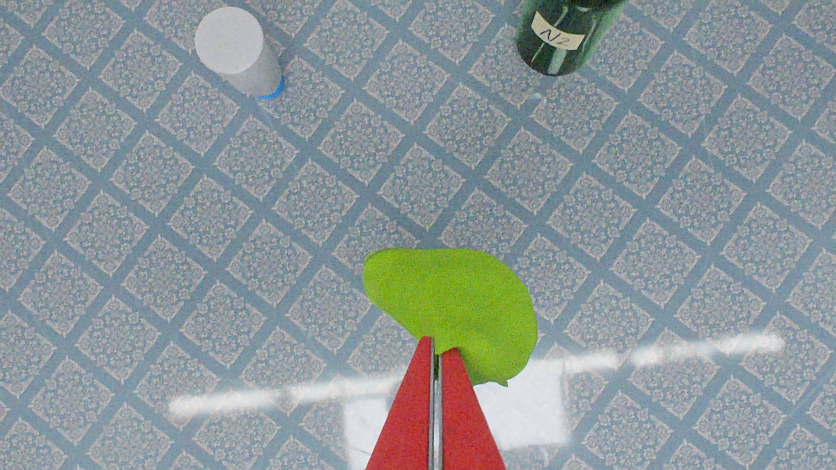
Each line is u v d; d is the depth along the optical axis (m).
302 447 0.538
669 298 0.534
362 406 0.539
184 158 0.558
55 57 0.569
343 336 0.543
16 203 0.562
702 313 0.532
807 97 0.540
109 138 0.562
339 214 0.549
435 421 0.535
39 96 0.567
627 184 0.541
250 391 0.543
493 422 0.533
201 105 0.560
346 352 0.542
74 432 0.547
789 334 0.528
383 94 0.554
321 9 0.561
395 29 0.558
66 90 0.566
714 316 0.531
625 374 0.531
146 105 0.562
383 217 0.548
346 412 0.539
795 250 0.532
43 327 0.554
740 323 0.530
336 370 0.541
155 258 0.554
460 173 0.547
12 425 0.550
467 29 0.555
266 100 0.558
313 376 0.542
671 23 0.548
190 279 0.551
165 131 0.560
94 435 0.546
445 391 0.174
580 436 0.530
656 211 0.539
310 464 0.537
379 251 0.264
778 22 0.545
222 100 0.560
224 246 0.552
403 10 0.558
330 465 0.537
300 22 0.561
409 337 0.541
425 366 0.184
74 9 0.571
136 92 0.564
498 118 0.549
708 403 0.527
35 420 0.549
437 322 0.201
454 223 0.545
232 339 0.547
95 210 0.558
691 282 0.534
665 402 0.529
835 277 0.529
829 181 0.535
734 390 0.527
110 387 0.548
